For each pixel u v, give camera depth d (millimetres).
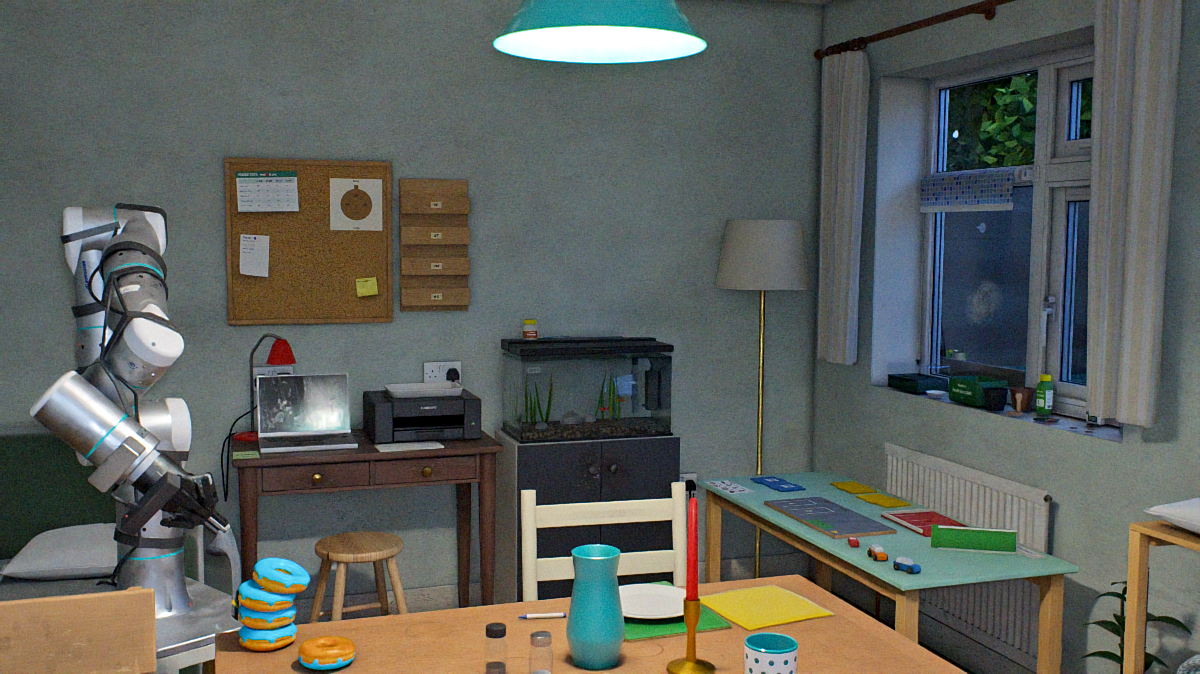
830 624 2123
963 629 3791
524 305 4419
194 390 4052
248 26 4008
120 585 2225
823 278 4509
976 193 4047
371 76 4158
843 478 4311
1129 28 2990
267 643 1956
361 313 4207
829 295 4441
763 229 4341
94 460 1883
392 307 4237
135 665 1830
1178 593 3030
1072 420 3660
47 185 3845
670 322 4624
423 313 4293
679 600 2212
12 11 3768
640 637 2029
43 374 3889
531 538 2539
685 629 2072
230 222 4027
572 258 4466
